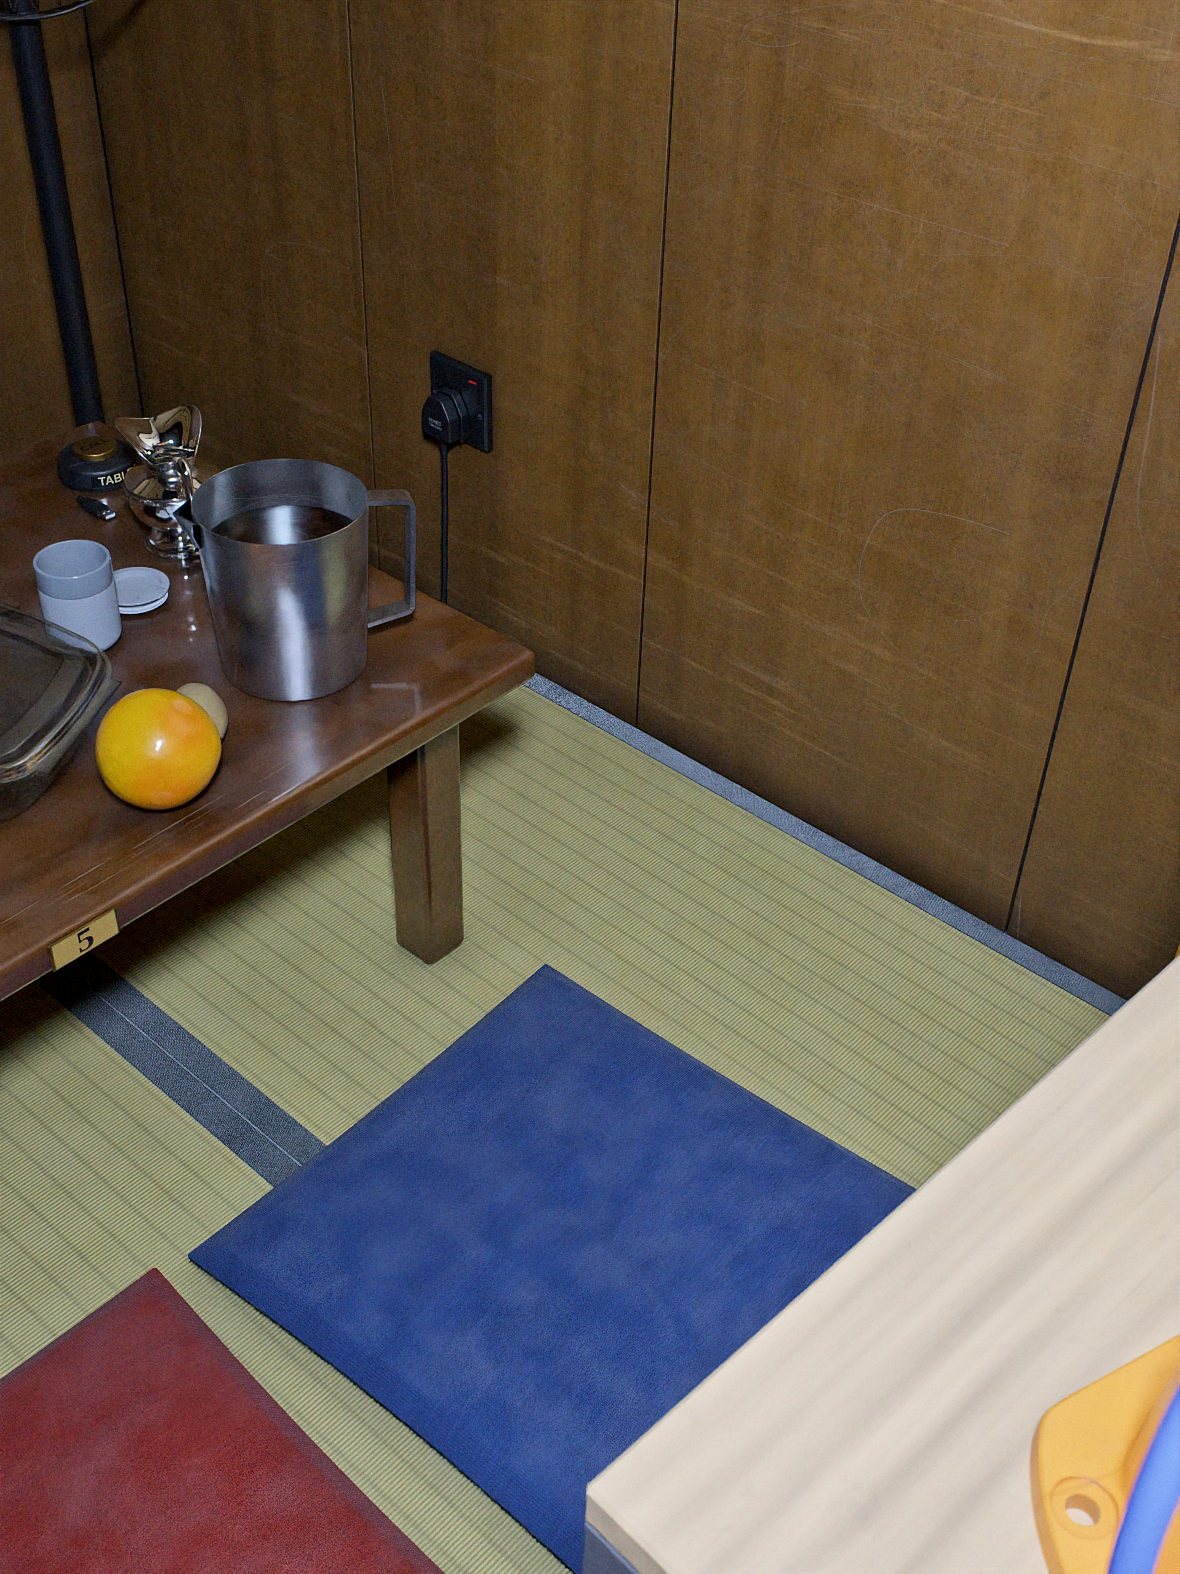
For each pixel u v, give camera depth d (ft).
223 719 4.190
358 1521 3.687
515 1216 4.284
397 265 5.963
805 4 4.418
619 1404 3.901
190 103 6.344
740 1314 4.098
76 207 6.874
